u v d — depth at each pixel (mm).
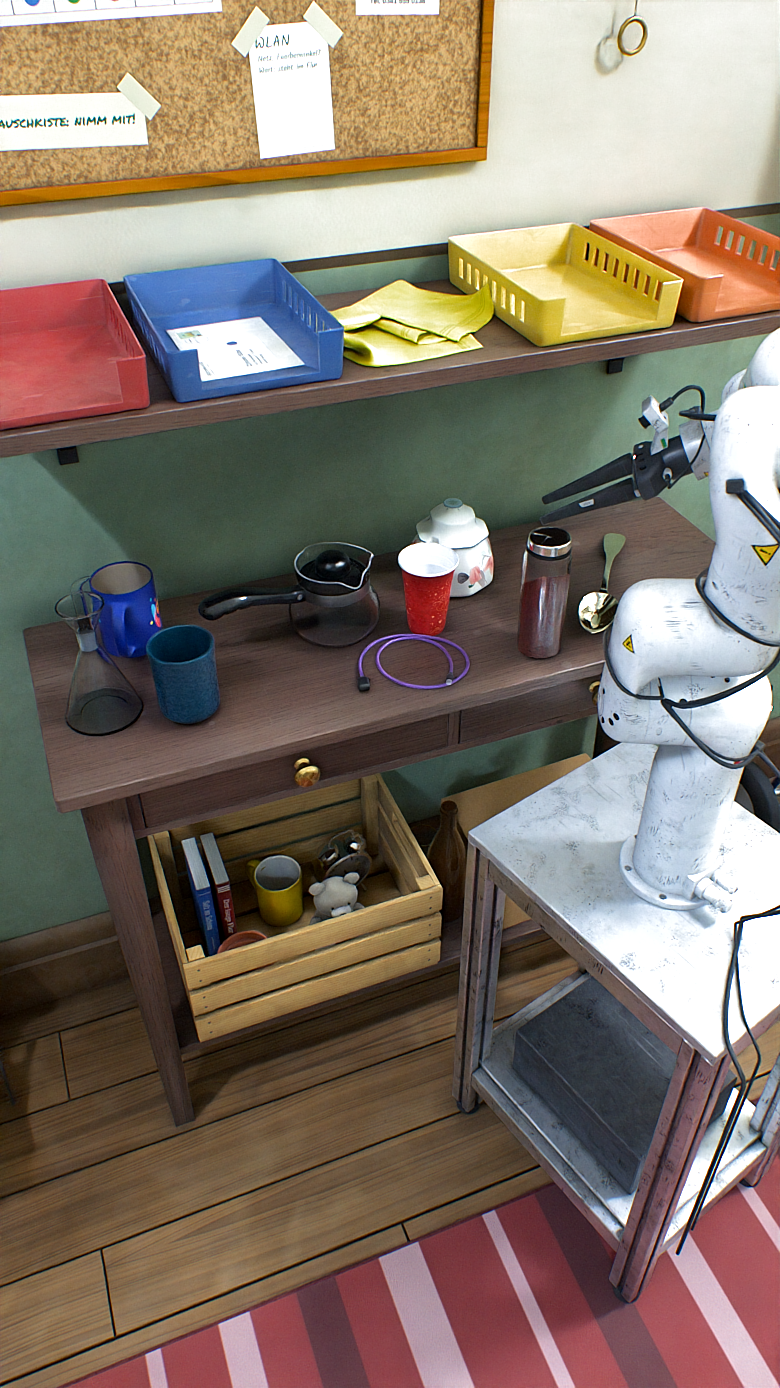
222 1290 1488
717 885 1214
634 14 1219
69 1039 1806
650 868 1200
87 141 1097
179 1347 1425
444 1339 1431
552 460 1588
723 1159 1478
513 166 1294
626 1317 1452
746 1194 1585
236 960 1478
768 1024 1123
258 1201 1586
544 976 1904
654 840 1173
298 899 1713
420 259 1320
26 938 1772
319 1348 1423
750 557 883
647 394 1580
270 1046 1793
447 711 1288
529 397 1505
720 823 1140
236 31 1088
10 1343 1435
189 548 1446
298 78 1135
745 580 901
